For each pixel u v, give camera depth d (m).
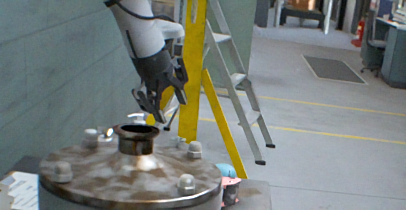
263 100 5.655
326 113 5.541
